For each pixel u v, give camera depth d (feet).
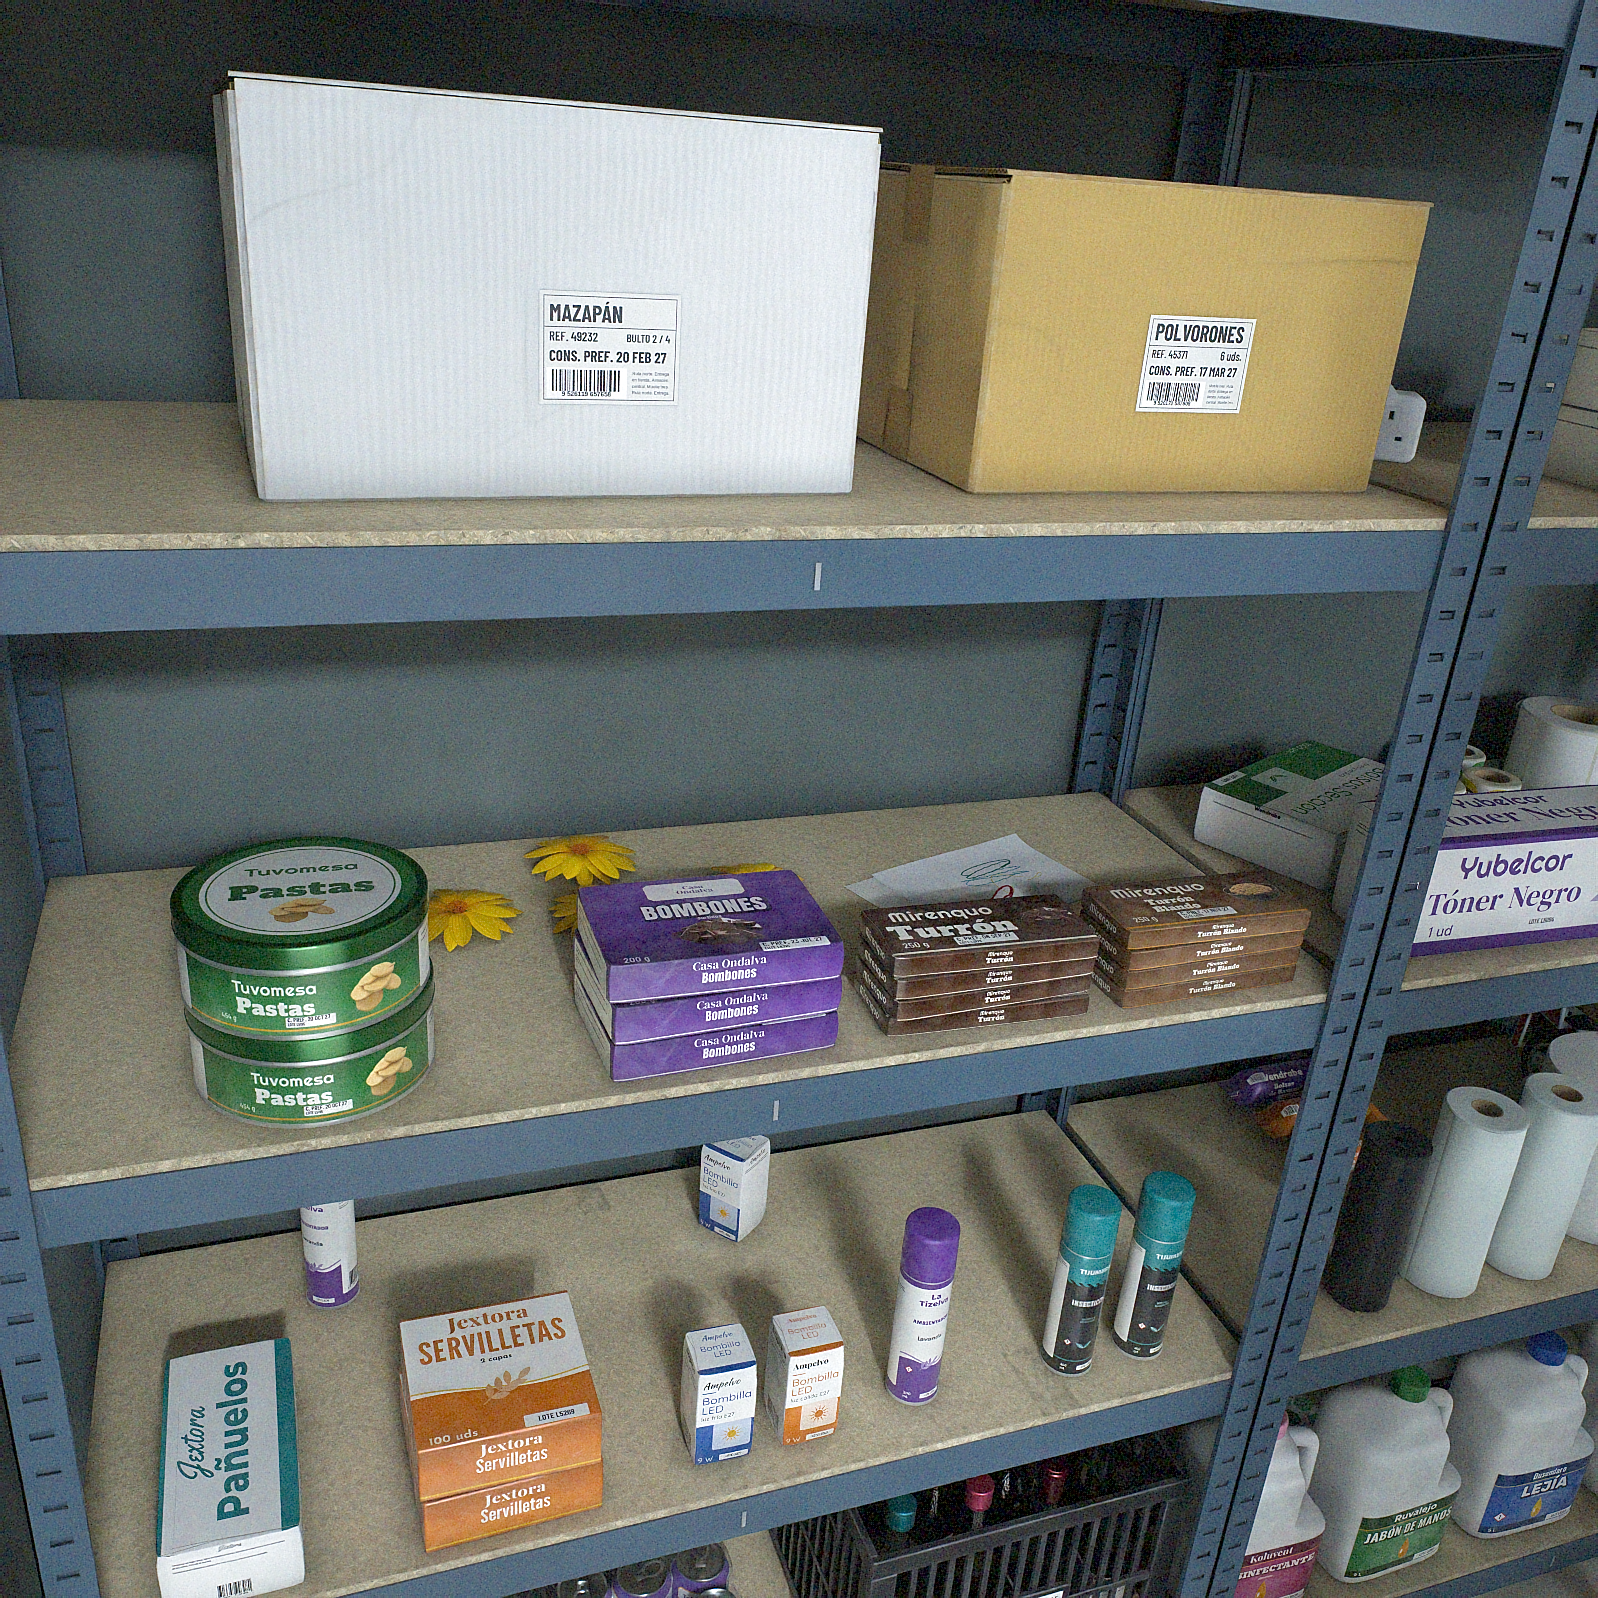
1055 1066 4.303
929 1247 4.693
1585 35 3.494
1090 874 5.250
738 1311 5.310
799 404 3.541
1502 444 3.907
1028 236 3.578
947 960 4.114
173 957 4.295
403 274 3.099
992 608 5.562
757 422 3.519
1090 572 3.655
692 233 3.292
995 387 3.710
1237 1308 5.506
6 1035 4.940
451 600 3.142
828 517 3.452
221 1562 4.057
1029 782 5.951
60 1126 3.546
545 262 3.196
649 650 5.161
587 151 3.138
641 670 5.181
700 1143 3.971
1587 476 4.580
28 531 2.845
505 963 4.396
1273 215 3.777
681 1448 4.730
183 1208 3.518
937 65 4.683
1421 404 4.699
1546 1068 6.079
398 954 3.597
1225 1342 5.338
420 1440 4.194
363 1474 4.553
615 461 3.432
